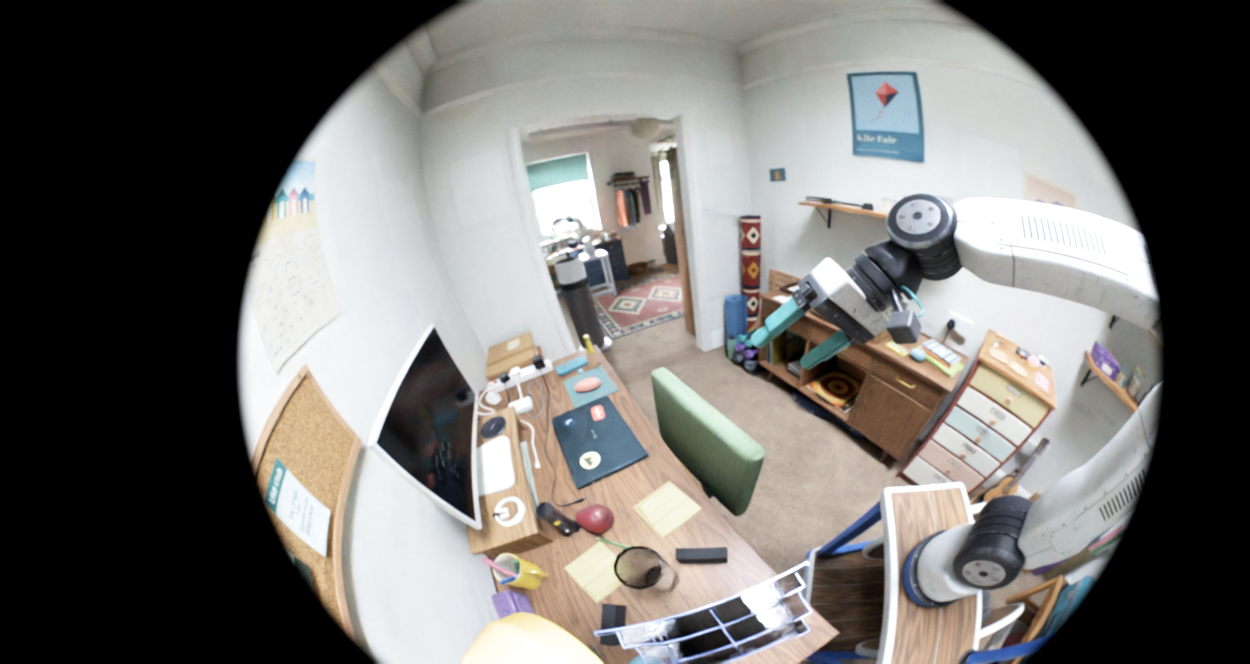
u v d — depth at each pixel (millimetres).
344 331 260
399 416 281
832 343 335
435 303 842
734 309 2142
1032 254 98
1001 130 312
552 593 396
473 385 1043
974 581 163
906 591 280
